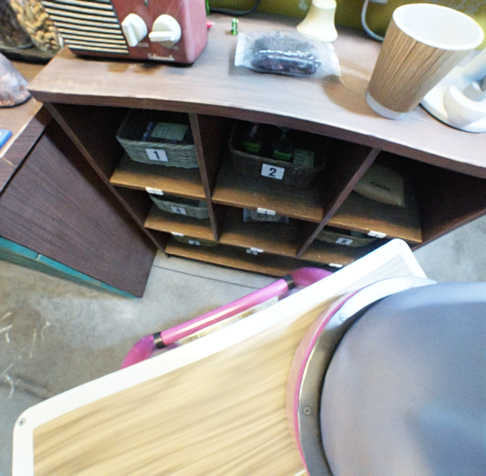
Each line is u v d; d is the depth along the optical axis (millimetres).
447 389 74
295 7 432
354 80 356
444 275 1239
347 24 439
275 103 321
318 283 204
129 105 342
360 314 155
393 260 211
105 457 146
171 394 165
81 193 604
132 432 153
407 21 263
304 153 646
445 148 306
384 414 78
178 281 1197
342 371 115
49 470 142
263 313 193
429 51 221
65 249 578
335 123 310
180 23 285
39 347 1033
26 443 148
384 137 306
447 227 480
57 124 470
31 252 472
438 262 1270
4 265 1185
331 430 105
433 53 221
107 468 143
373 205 599
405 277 164
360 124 313
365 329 126
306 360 144
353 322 153
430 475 60
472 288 109
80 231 629
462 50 216
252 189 604
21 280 1157
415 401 76
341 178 478
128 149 575
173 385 168
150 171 619
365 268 209
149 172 617
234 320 951
